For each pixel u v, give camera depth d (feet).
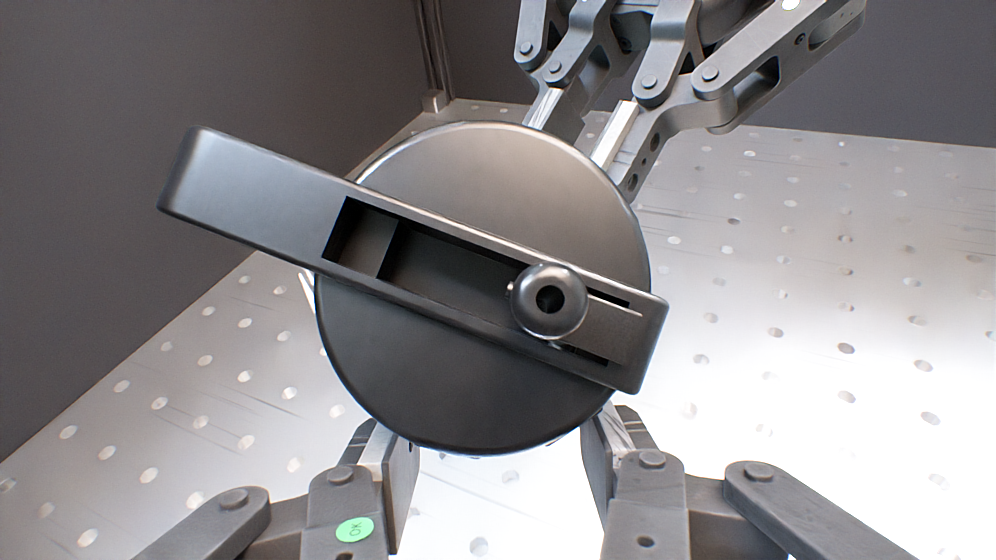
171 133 1.641
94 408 1.520
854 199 1.886
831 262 1.659
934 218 1.765
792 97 2.215
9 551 1.224
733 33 2.158
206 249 1.832
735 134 2.317
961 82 1.947
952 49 1.899
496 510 1.179
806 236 1.763
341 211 0.353
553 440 0.352
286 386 1.508
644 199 2.019
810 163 2.086
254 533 0.314
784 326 1.486
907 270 1.599
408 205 0.350
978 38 1.850
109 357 1.609
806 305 1.536
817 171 2.040
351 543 0.259
